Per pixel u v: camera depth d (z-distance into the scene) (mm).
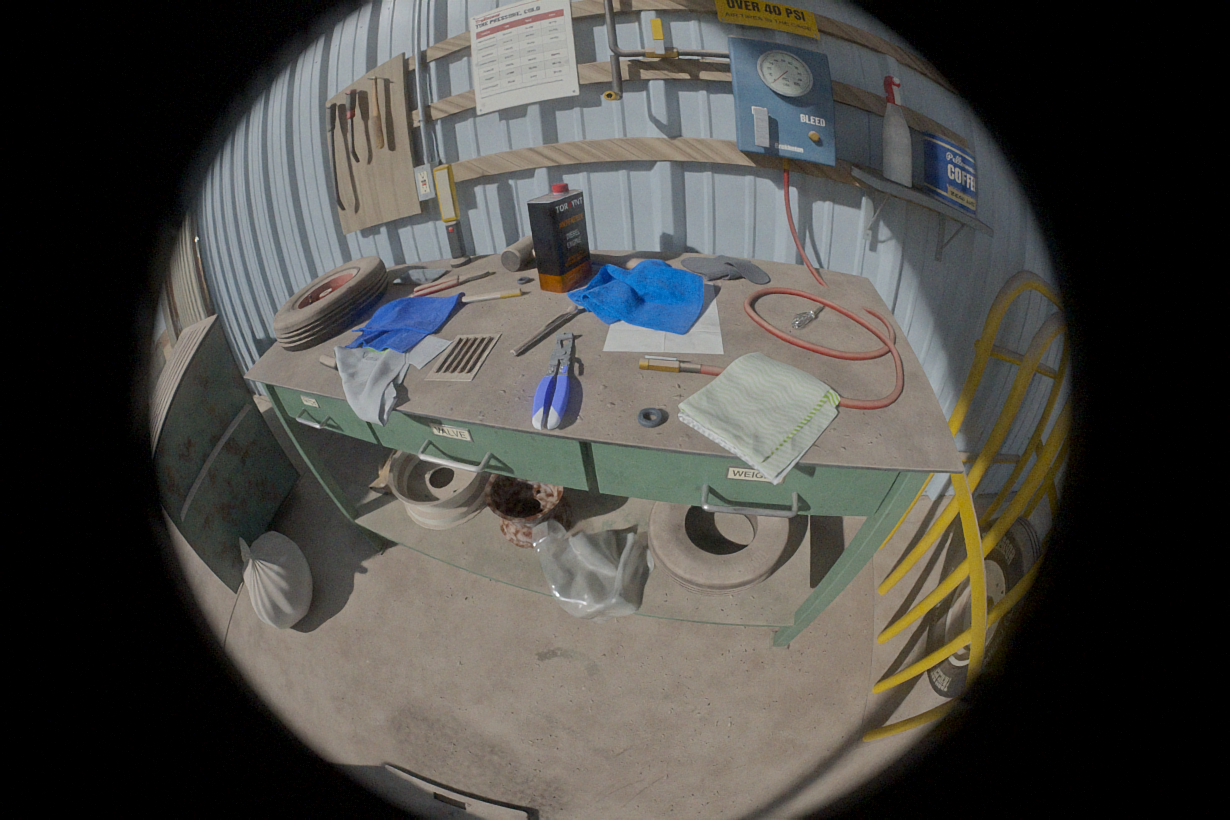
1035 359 372
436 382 598
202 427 861
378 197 992
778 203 825
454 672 966
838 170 687
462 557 1092
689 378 553
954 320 800
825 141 593
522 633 1097
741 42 493
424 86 768
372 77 661
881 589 996
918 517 1199
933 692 571
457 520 1186
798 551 1011
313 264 1298
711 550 1063
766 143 625
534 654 1038
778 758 638
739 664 950
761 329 639
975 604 417
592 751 760
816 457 423
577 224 752
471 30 602
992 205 519
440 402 559
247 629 837
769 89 557
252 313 1685
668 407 512
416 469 1304
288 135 848
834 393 478
